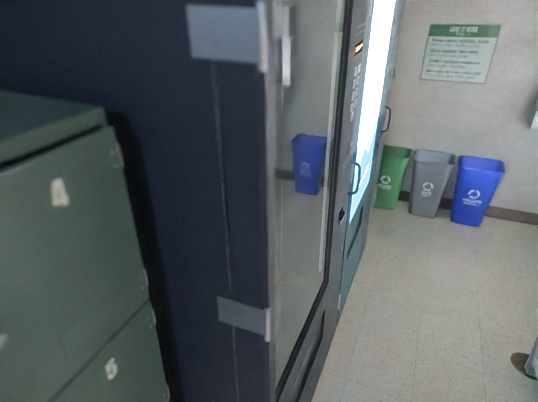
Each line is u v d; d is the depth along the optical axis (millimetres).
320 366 1852
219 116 751
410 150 3187
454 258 2785
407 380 1963
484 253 2837
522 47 2677
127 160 889
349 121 1420
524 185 3054
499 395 1917
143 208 943
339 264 1838
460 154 3119
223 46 674
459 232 3060
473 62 2807
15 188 603
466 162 3102
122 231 834
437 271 2663
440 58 2869
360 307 2372
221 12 648
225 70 696
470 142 3052
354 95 1407
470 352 2112
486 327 2258
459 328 2247
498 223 3172
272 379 1089
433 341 2166
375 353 2093
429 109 3053
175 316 1095
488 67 2788
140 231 986
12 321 644
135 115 820
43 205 650
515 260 2774
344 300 2251
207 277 971
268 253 860
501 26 2664
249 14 632
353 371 2000
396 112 3153
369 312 2339
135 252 886
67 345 754
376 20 1496
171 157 836
